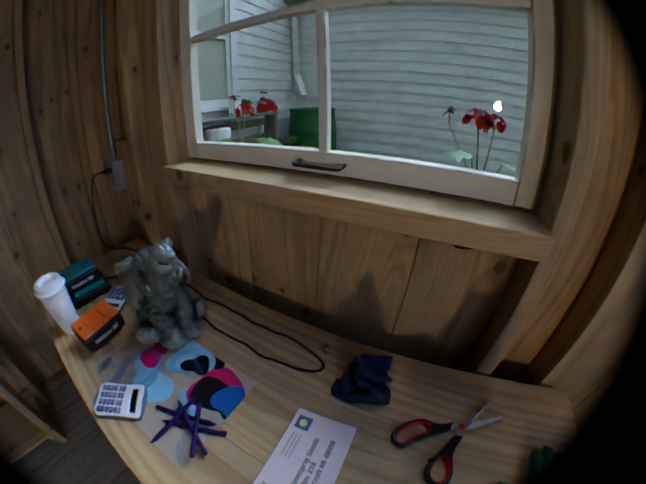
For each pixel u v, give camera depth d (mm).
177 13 543
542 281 246
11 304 771
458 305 400
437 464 208
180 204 696
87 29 847
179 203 693
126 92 665
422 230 326
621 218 178
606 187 195
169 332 452
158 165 788
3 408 576
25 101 724
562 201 210
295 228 559
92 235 1183
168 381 381
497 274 342
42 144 877
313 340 486
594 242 221
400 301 471
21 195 818
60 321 418
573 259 249
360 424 301
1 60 608
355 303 536
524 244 242
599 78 140
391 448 252
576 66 163
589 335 199
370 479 212
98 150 1067
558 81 212
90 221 1166
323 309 594
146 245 857
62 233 1026
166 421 299
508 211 298
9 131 723
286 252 597
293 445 277
